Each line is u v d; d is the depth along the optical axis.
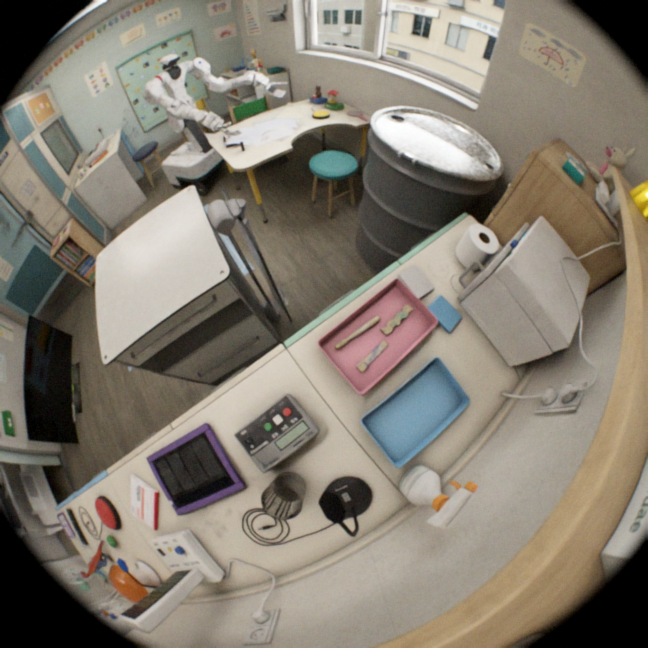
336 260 1.541
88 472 0.873
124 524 0.323
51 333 0.978
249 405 0.511
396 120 0.843
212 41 1.345
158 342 0.505
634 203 0.124
